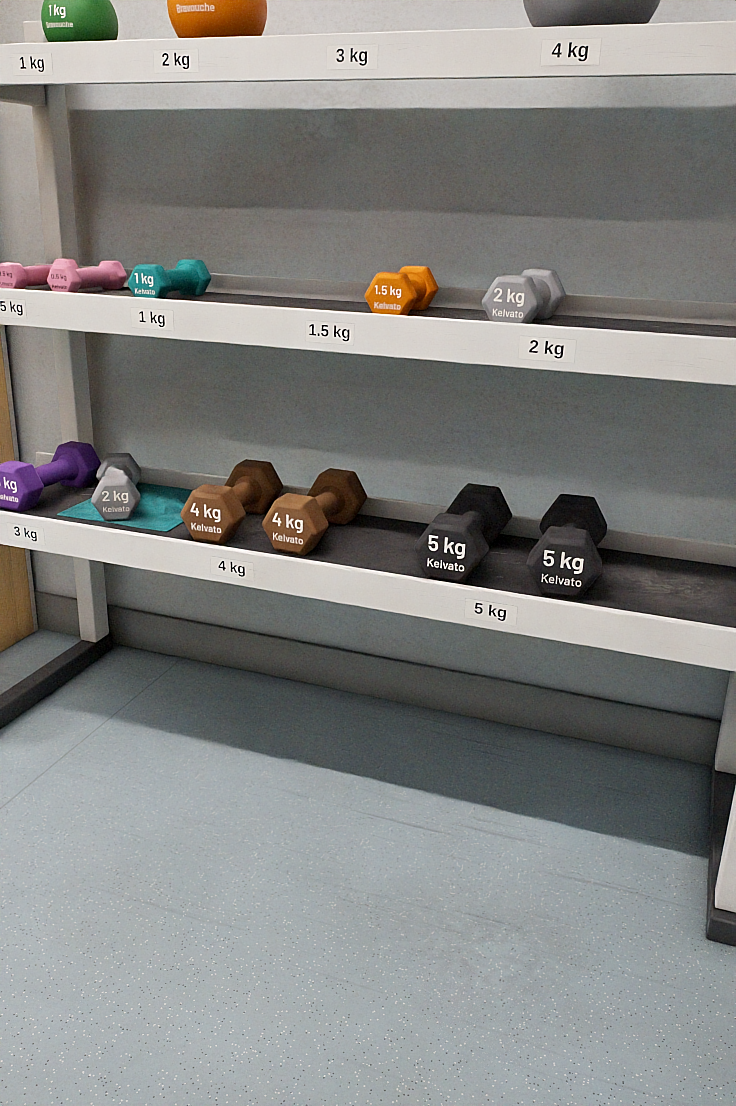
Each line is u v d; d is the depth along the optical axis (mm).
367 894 1342
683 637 1162
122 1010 1141
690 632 1156
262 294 1554
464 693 1794
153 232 1715
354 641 1856
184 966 1209
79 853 1409
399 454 1691
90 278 1502
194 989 1174
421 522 1536
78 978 1186
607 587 1293
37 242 1806
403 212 1547
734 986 1201
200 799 1541
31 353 1896
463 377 1604
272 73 1246
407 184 1530
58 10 1391
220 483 1645
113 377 1847
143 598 2004
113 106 1661
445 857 1421
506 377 1578
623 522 1591
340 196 1574
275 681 1920
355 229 1584
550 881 1377
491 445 1626
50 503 1576
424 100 1478
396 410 1665
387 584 1281
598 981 1203
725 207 1383
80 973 1194
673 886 1374
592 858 1428
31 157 1750
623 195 1425
